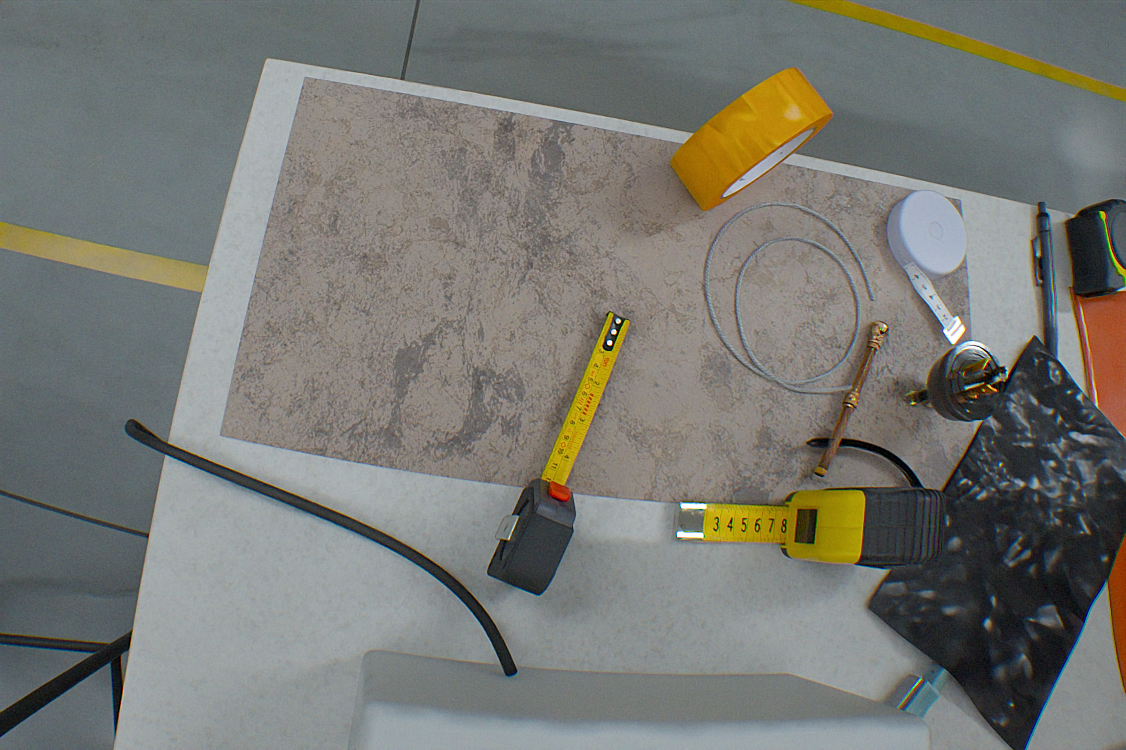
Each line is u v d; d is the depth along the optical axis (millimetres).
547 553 402
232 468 463
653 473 483
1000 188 1657
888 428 505
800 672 433
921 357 528
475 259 531
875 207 575
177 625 420
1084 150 1738
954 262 540
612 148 573
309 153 551
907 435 503
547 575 397
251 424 475
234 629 423
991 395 461
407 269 524
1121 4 1995
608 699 342
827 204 572
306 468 468
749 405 506
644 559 461
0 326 1337
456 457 478
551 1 1728
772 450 494
